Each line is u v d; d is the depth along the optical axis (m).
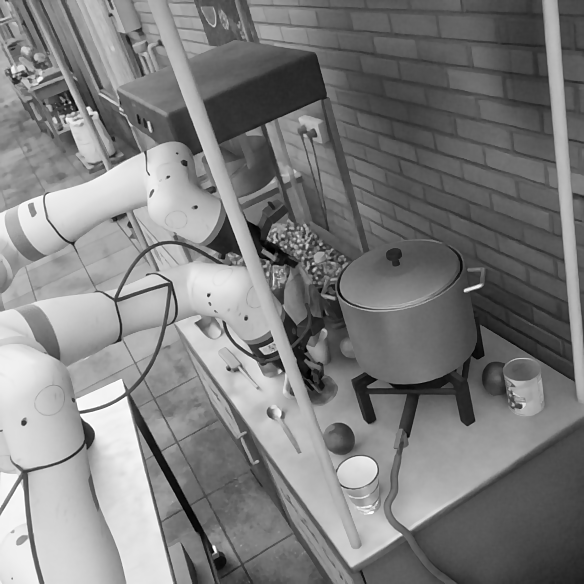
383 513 1.358
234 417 2.064
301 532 1.896
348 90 2.346
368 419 1.573
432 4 1.726
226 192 0.914
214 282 1.241
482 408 1.520
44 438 0.923
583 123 1.459
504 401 1.519
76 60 8.227
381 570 1.347
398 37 1.929
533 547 1.556
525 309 1.996
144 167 1.391
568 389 1.495
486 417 1.495
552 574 1.638
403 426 1.433
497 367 1.509
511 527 1.487
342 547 1.319
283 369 1.436
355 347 1.507
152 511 1.508
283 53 1.773
